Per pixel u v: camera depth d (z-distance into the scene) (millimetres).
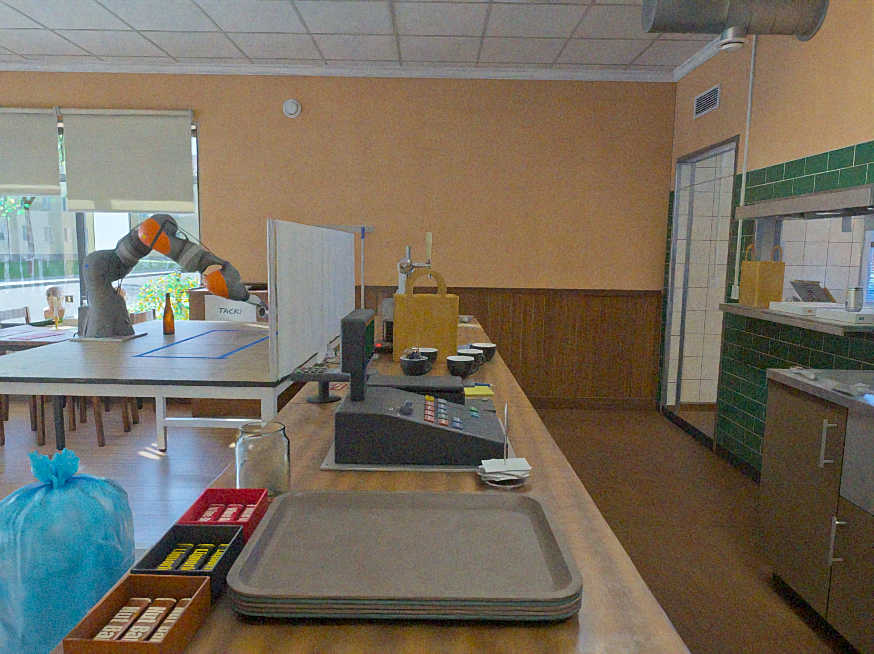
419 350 2418
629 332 5459
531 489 1172
